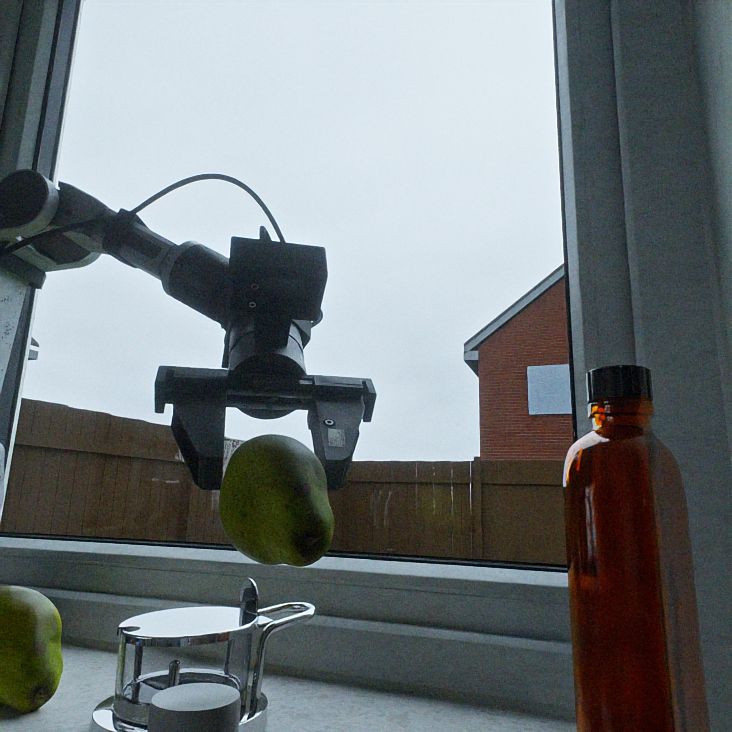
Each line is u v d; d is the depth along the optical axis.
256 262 0.381
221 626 0.355
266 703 0.367
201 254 0.517
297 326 0.465
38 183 0.539
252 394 0.393
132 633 0.341
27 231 0.539
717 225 0.425
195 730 0.180
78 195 0.550
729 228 0.393
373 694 0.435
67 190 0.554
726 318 0.414
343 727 0.370
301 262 0.391
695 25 0.464
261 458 0.310
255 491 0.303
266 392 0.395
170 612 0.397
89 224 0.522
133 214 0.538
